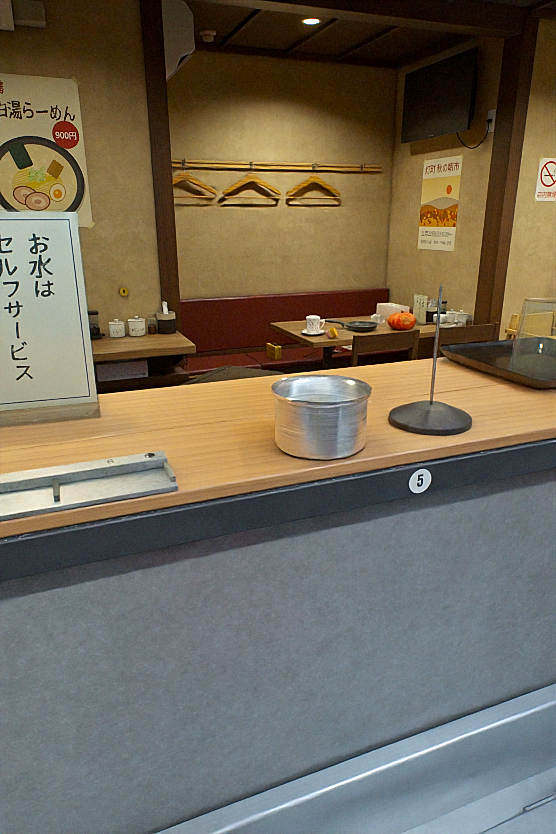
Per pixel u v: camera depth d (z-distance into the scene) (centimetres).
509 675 63.8
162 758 49.3
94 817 48.5
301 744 55.0
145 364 277.8
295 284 448.2
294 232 435.4
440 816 62.7
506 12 312.8
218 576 45.9
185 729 49.3
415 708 59.6
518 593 60.2
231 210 413.4
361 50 394.3
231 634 48.1
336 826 56.7
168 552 43.6
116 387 293.1
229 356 428.8
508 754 64.0
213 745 51.0
